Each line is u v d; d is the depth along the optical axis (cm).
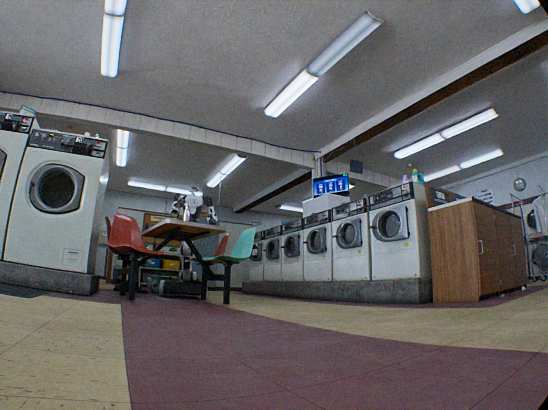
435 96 386.6
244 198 1026.4
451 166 663.4
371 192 921.3
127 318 135.8
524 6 204.3
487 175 668.1
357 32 293.2
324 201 506.5
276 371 66.8
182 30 311.6
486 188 668.0
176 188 930.4
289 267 491.1
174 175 819.3
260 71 387.9
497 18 238.6
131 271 249.3
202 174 808.3
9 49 291.7
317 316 192.2
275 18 295.9
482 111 423.0
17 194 216.2
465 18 251.9
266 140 588.6
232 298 396.3
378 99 434.4
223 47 342.6
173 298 321.7
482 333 87.2
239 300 357.7
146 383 50.9
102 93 424.1
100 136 585.7
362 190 904.9
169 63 368.5
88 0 247.4
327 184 559.4
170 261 632.5
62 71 358.2
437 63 335.9
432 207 271.8
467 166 634.8
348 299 337.7
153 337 98.1
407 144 573.0
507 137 490.9
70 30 285.2
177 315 170.2
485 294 214.3
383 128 494.0
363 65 362.6
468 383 44.5
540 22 223.7
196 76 398.0
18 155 222.4
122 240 268.0
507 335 76.2
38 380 39.6
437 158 626.0
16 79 354.5
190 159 709.6
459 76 333.6
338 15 285.0
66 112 424.0
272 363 74.3
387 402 43.1
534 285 305.3
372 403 43.6
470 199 233.8
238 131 555.3
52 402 33.3
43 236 221.3
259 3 275.4
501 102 387.1
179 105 469.4
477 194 692.2
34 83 372.9
